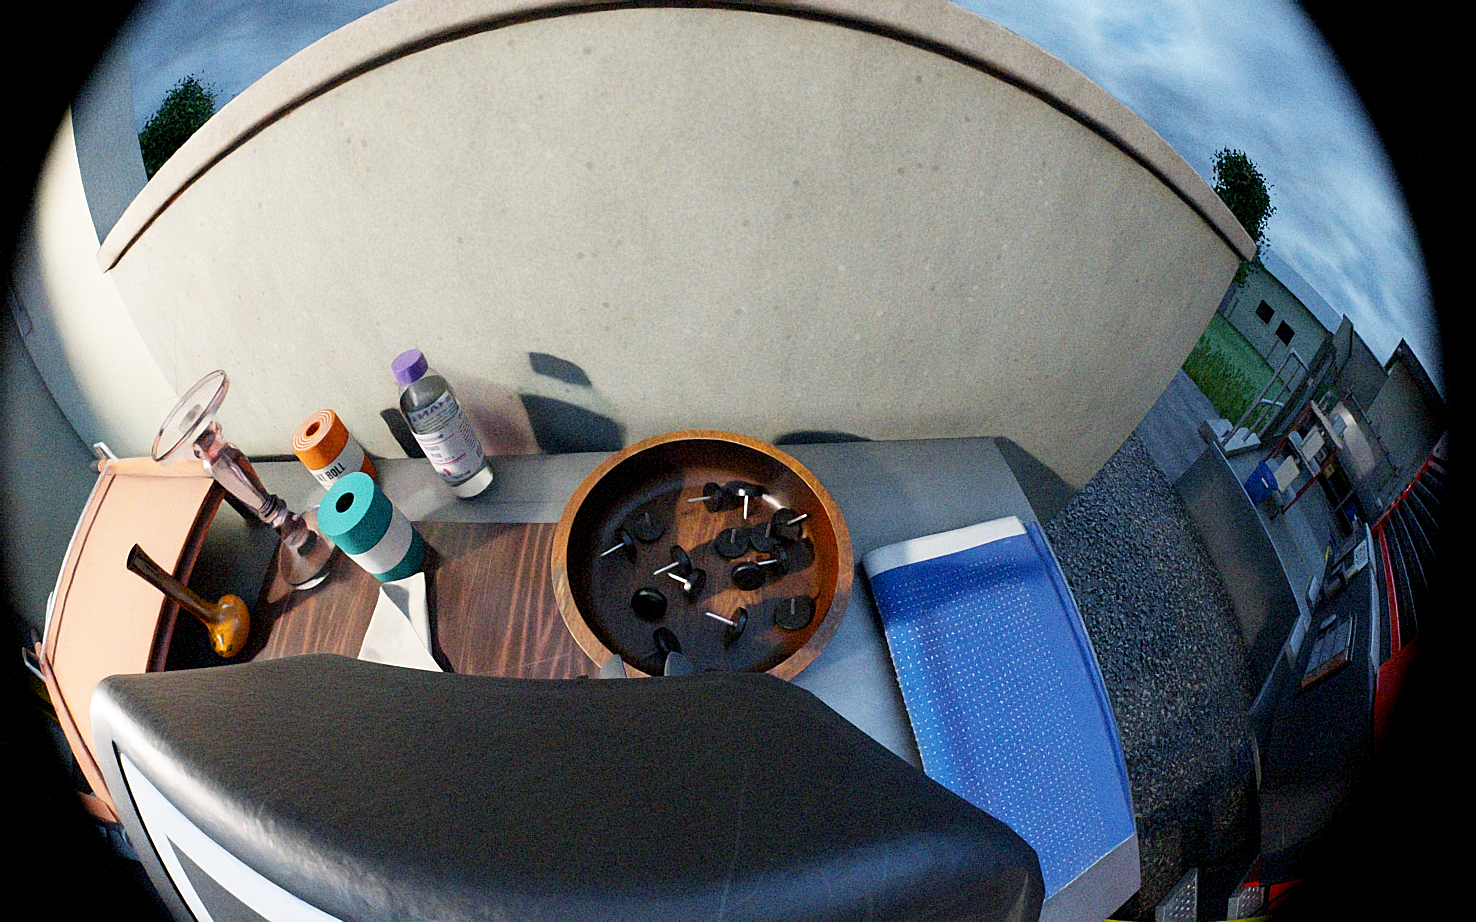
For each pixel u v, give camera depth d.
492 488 0.436
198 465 0.245
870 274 0.381
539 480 0.449
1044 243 0.345
